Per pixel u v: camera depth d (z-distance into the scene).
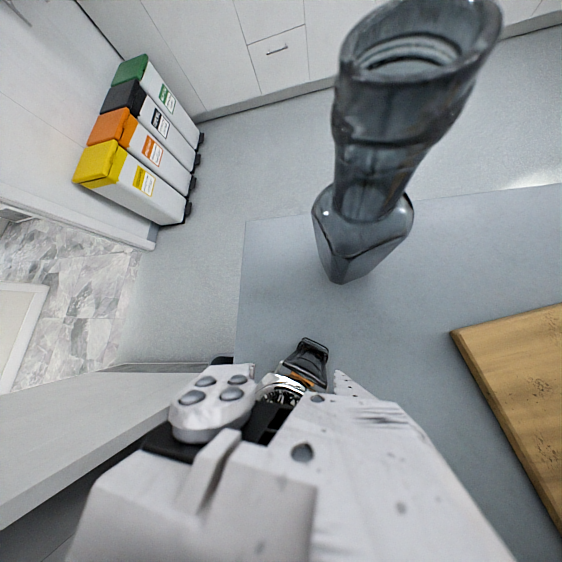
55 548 0.368
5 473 0.329
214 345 1.103
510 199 0.139
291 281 0.162
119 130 0.993
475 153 1.045
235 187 1.414
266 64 1.294
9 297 1.412
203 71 1.334
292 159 1.355
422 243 0.145
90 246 1.634
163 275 1.344
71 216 0.974
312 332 0.146
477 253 0.134
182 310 1.223
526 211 0.134
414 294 0.136
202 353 1.107
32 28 0.879
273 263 0.171
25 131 0.843
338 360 0.136
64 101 0.977
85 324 1.395
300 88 1.480
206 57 1.260
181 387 0.699
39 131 0.885
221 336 1.108
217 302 1.177
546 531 0.093
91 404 0.598
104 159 0.930
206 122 1.728
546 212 0.131
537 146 0.977
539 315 0.109
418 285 0.137
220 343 1.097
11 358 1.401
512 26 1.154
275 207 1.273
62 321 1.462
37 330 1.501
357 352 0.135
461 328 0.122
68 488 0.493
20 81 0.836
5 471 0.334
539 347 0.105
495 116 1.077
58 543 0.376
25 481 0.309
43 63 0.909
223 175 1.481
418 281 0.138
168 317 1.235
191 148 1.547
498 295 0.124
